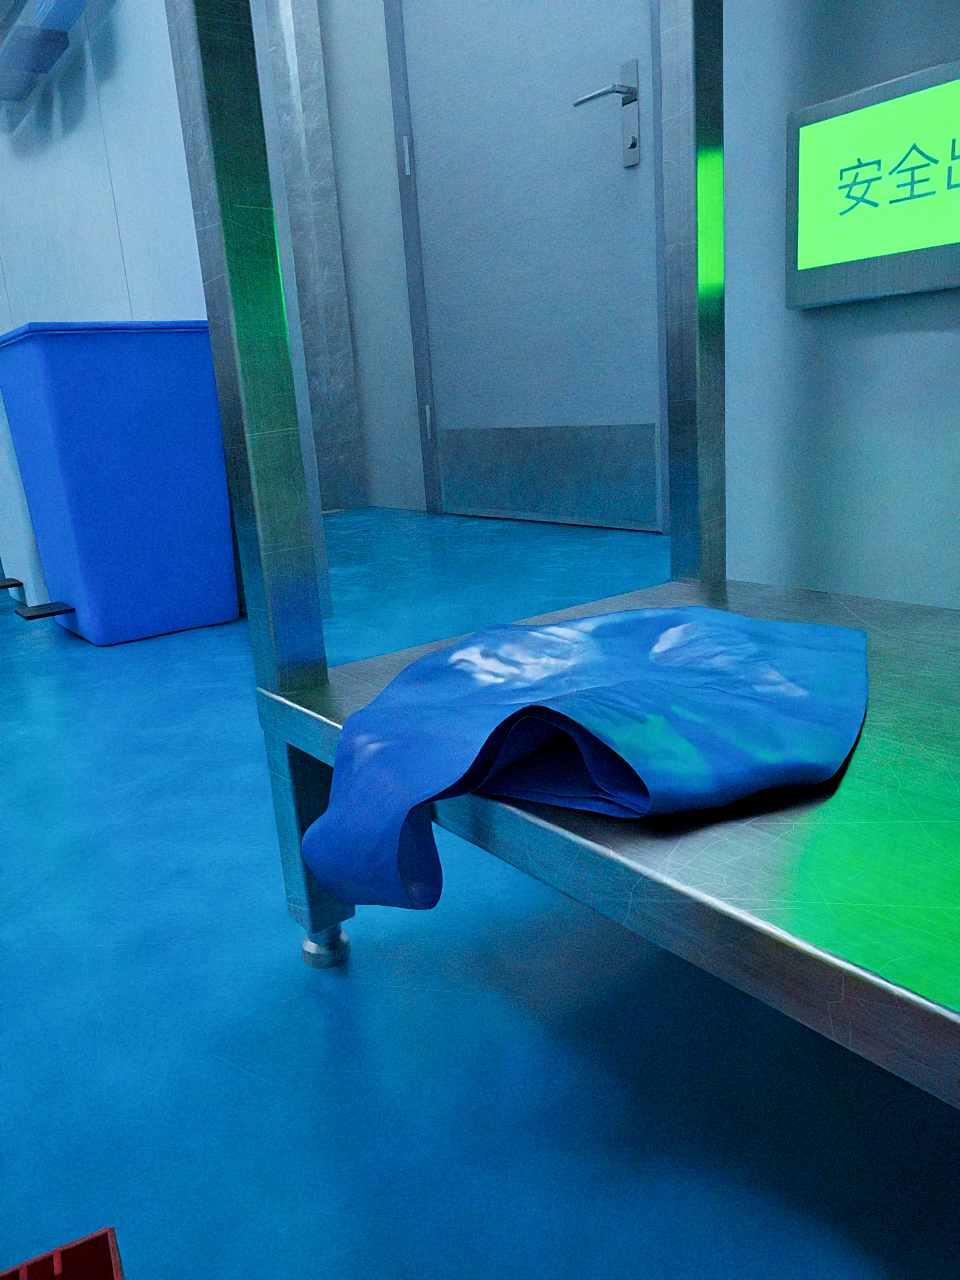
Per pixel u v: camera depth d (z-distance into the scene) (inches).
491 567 83.30
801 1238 16.46
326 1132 19.66
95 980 25.65
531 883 29.06
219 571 67.72
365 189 125.73
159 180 71.89
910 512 30.00
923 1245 16.17
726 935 12.52
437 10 105.32
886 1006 10.73
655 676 21.90
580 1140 18.97
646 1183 17.83
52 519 65.50
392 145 119.01
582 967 24.65
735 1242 16.48
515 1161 18.57
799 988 11.71
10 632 70.92
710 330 30.43
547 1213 17.34
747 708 17.76
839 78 28.94
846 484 31.57
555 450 104.71
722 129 29.32
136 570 64.11
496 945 25.91
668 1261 16.21
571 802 15.86
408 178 114.90
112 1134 20.04
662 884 13.33
